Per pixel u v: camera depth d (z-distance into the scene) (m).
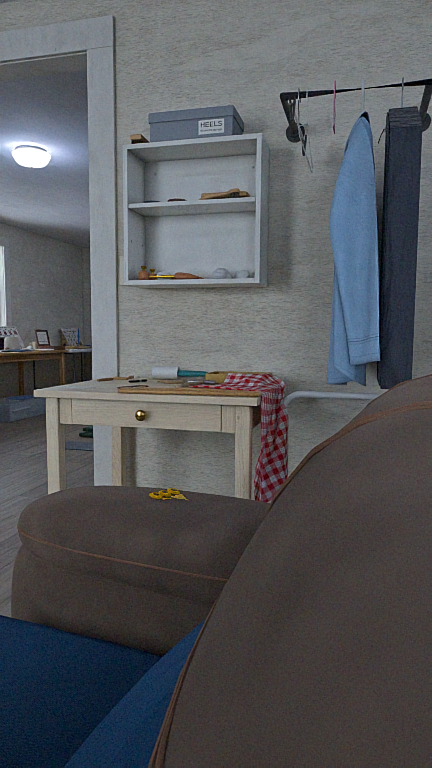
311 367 2.036
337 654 0.156
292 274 2.019
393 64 1.861
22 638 0.892
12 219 6.438
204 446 2.175
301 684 0.155
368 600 0.169
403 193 1.359
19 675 0.801
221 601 0.253
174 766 0.185
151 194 2.118
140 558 0.889
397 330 1.395
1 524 2.752
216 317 2.108
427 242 1.891
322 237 1.978
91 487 1.108
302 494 0.278
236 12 1.974
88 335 8.616
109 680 0.790
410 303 1.380
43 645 0.873
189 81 2.042
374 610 0.165
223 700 0.185
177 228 2.105
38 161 3.926
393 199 1.366
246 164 2.014
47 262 7.597
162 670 0.502
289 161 1.980
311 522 0.245
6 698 0.751
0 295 6.722
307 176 1.970
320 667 0.156
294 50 1.937
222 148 1.939
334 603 0.175
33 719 0.710
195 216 2.083
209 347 2.128
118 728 0.467
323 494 0.263
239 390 1.590
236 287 2.077
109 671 0.809
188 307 2.133
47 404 1.716
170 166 2.087
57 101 3.133
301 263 2.006
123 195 1.975
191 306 2.129
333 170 1.945
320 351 2.022
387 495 0.231
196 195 2.073
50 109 3.246
